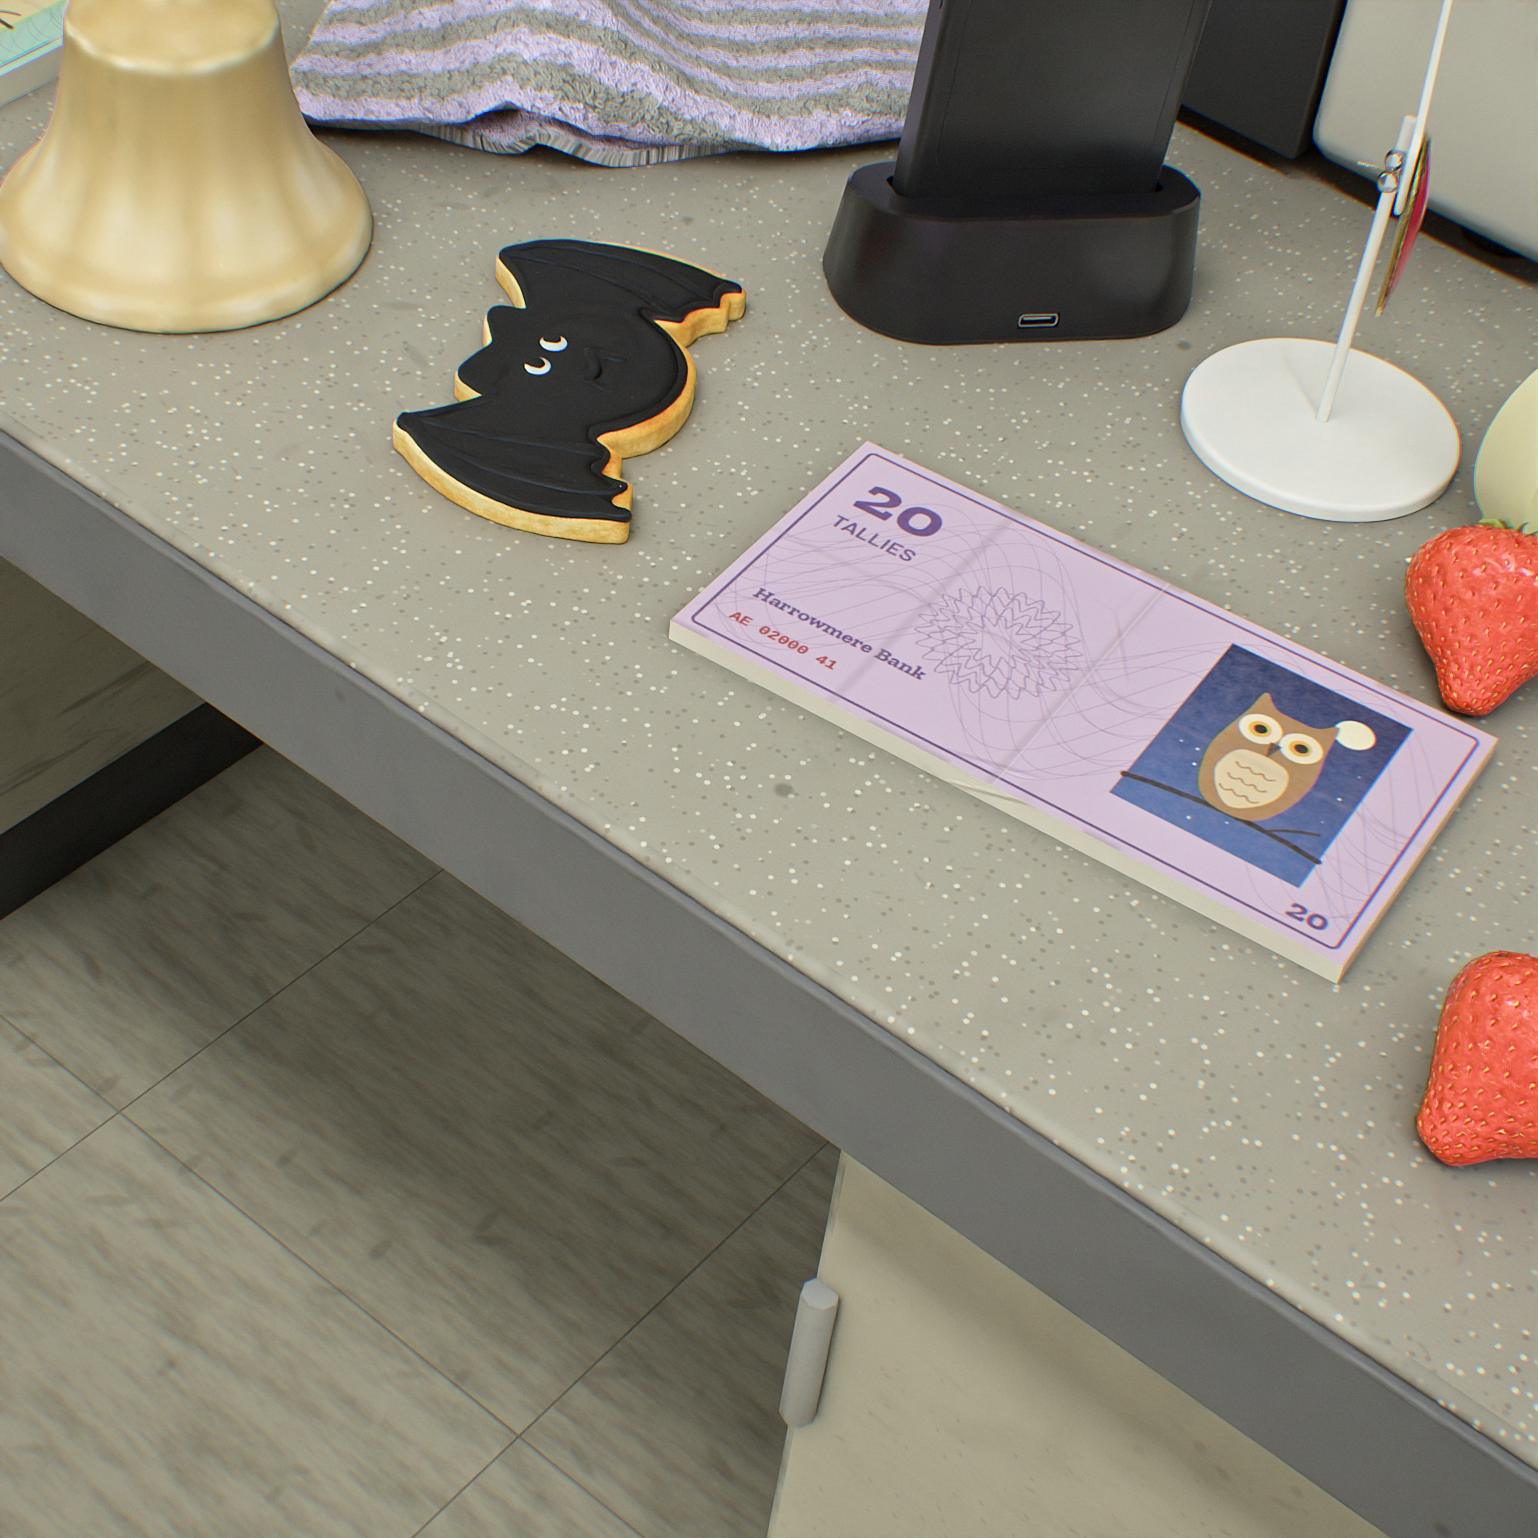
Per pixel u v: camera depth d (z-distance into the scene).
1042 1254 0.456
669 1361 1.461
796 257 0.621
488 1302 1.477
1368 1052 0.463
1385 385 0.599
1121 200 0.599
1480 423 0.599
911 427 0.579
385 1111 1.564
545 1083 1.590
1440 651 0.522
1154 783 0.499
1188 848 0.488
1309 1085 0.456
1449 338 0.622
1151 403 0.593
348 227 0.599
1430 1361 0.418
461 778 0.499
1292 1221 0.435
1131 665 0.523
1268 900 0.480
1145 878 0.486
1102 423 0.586
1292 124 0.653
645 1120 1.577
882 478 0.557
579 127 0.635
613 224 0.624
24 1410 1.403
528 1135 1.561
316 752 0.528
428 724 0.500
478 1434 1.418
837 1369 0.580
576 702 0.507
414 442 0.549
